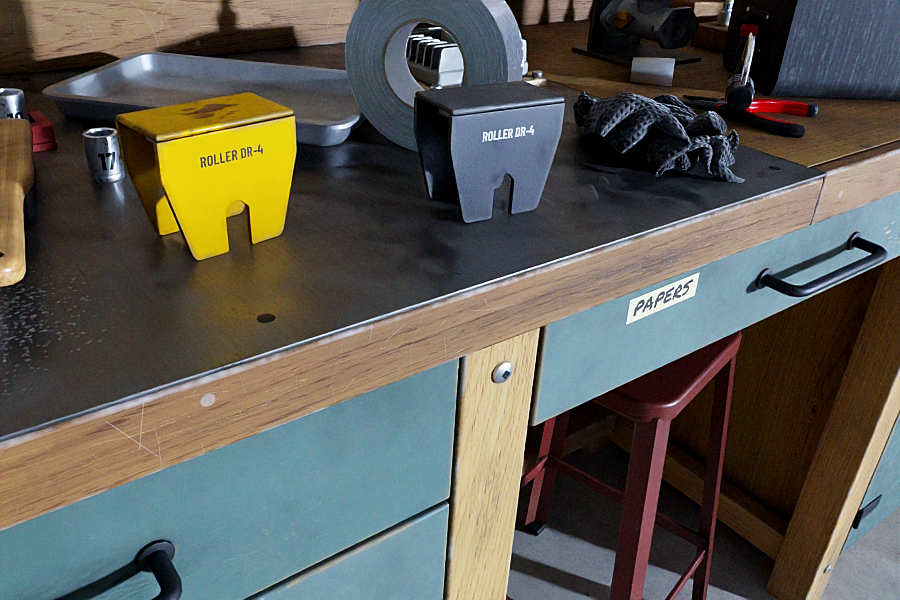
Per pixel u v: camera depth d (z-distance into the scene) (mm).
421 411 517
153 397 360
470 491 591
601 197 590
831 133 767
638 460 903
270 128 468
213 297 432
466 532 611
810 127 782
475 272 473
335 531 516
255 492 458
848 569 1460
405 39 659
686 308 668
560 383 601
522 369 564
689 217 565
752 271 711
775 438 1390
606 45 1048
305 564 512
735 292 709
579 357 602
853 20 827
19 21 791
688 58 1014
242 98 489
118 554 417
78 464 351
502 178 593
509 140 522
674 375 922
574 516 1545
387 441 509
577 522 1531
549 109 528
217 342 393
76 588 410
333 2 985
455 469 570
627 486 920
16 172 481
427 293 448
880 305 1099
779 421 1374
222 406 385
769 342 1348
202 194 452
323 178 597
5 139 533
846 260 828
